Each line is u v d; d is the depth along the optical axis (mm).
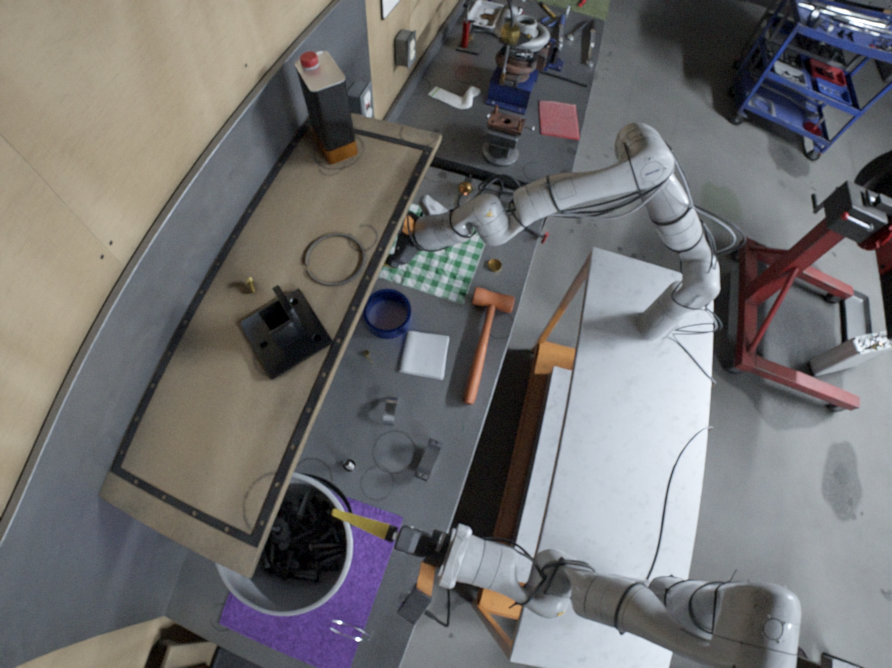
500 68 1505
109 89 477
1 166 377
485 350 1228
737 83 2967
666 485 1140
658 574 1052
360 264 828
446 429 1173
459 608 1786
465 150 1525
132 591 806
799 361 2244
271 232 851
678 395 1235
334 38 940
